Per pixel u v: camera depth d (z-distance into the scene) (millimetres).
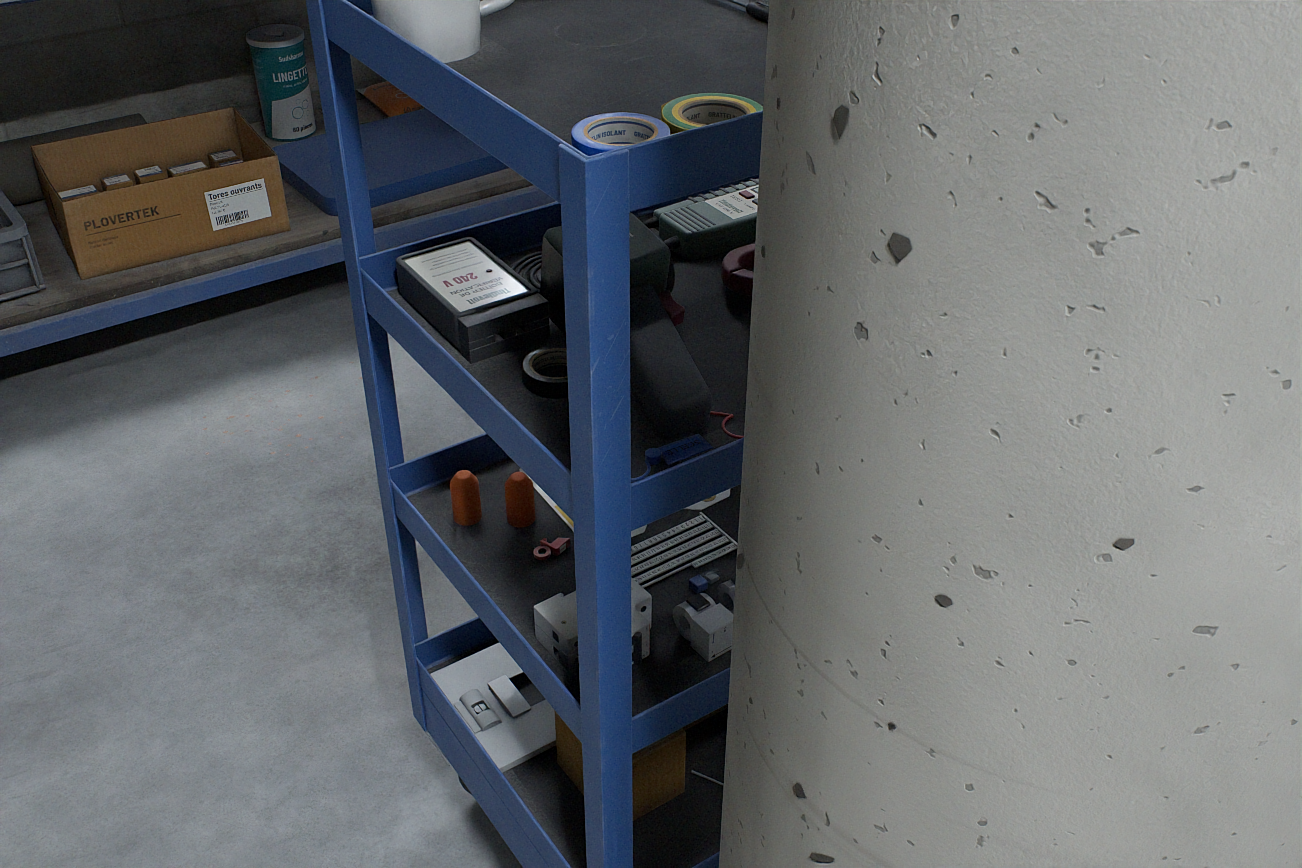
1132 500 433
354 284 1067
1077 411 423
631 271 978
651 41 925
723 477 872
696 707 992
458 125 797
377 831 1426
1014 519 457
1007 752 518
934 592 496
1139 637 465
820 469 521
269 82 2473
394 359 2214
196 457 1983
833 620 550
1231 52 346
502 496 1220
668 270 1010
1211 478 421
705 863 1122
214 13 2484
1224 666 468
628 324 748
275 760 1506
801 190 480
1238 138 357
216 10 2483
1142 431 418
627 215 707
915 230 429
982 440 448
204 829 1427
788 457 544
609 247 711
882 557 508
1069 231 392
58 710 1566
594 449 783
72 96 2411
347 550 1809
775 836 667
